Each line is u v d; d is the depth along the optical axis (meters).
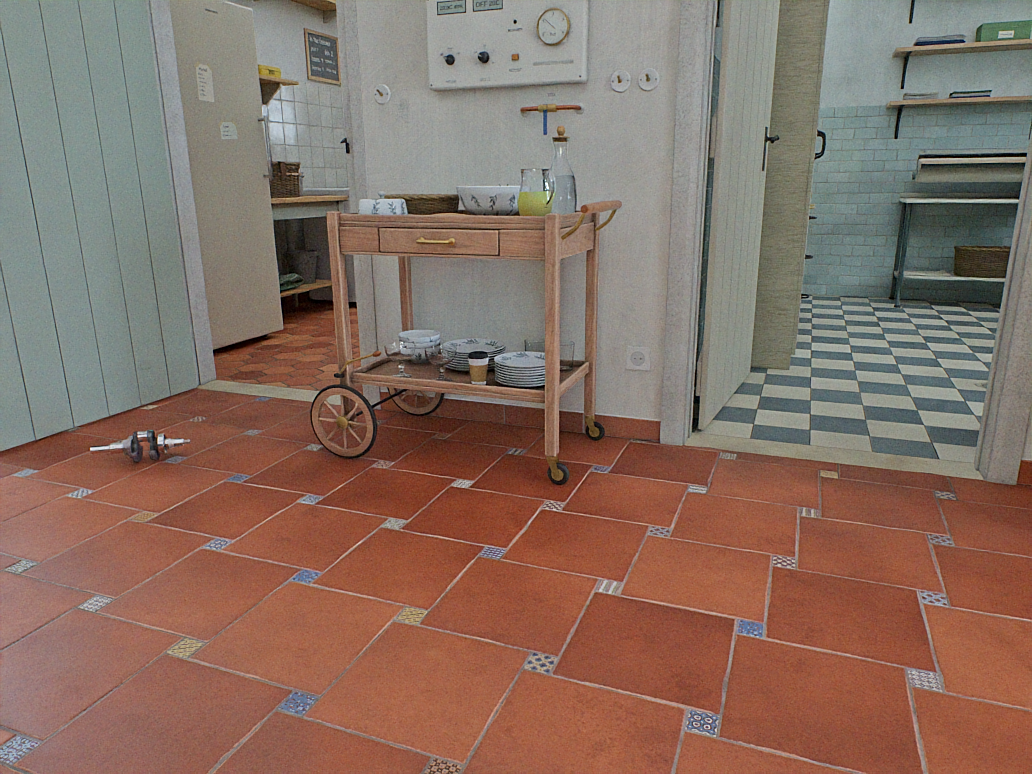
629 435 2.643
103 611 1.612
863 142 5.444
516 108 2.489
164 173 3.049
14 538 1.946
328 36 5.639
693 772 1.162
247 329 4.142
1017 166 4.802
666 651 1.459
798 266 3.433
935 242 5.444
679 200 2.361
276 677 1.392
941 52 5.053
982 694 1.330
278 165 4.585
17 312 2.554
